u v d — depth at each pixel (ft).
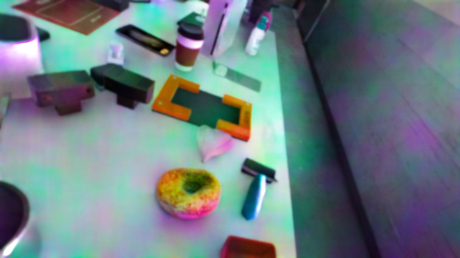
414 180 4.319
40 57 1.236
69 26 1.843
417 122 4.635
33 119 1.214
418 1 5.630
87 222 0.981
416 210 4.112
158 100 1.549
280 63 9.751
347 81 7.446
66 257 0.879
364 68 6.818
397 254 4.187
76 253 0.897
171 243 1.038
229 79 2.169
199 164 1.387
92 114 1.365
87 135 1.260
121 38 2.011
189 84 1.791
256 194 1.235
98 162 1.177
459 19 4.476
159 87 1.742
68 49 1.679
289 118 7.111
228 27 2.198
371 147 5.586
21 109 1.229
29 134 1.152
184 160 1.369
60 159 1.121
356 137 6.205
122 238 0.986
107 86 1.382
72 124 1.274
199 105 1.729
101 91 1.504
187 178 1.178
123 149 1.278
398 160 4.773
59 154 1.136
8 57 1.106
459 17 4.489
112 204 1.064
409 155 4.574
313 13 12.641
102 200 1.061
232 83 2.139
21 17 1.221
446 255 3.486
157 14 2.582
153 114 1.533
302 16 14.420
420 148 4.404
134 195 1.127
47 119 1.242
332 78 8.425
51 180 1.044
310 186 5.438
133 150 1.295
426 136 4.366
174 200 1.069
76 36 1.814
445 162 3.907
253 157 1.583
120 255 0.942
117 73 1.384
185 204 1.075
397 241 4.262
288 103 7.711
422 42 5.134
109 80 1.350
